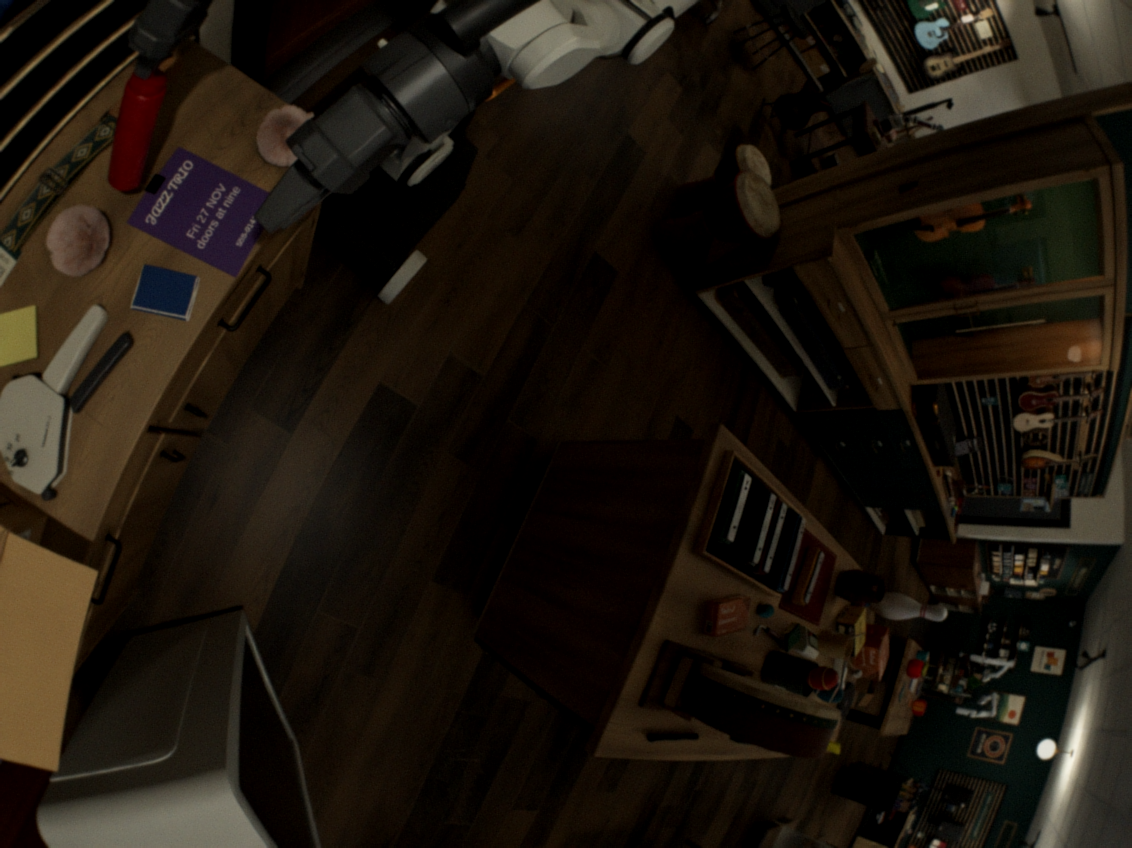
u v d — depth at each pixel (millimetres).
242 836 429
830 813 3987
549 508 1560
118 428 463
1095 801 1485
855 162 1729
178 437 775
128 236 462
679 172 2409
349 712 1310
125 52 385
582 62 342
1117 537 2798
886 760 5404
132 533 694
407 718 1425
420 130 298
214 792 429
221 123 531
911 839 4458
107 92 400
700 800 2392
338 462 1365
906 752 5519
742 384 2627
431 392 1558
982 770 4322
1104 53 1183
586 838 1855
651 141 2289
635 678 936
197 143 512
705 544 1036
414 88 267
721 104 2779
